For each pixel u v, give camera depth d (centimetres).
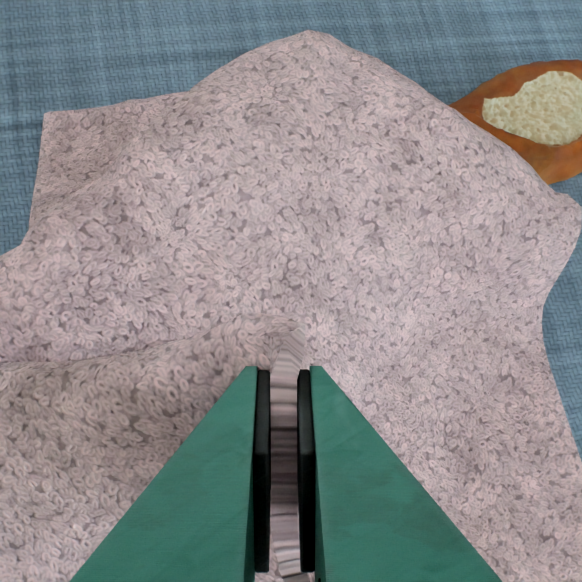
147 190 24.1
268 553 14.2
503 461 27.8
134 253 23.9
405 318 27.2
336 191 25.3
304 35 27.3
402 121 26.1
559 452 28.2
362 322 26.3
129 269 23.8
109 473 18.4
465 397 28.2
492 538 27.0
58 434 18.2
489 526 27.1
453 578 10.3
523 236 27.0
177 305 24.2
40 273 23.4
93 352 23.6
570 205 27.3
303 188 25.0
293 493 15.8
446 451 27.6
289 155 25.1
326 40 27.3
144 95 30.9
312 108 25.7
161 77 31.2
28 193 29.1
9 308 23.2
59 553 19.3
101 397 17.7
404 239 26.2
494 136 27.5
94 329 23.6
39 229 23.7
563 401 29.2
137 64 31.3
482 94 30.2
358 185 25.5
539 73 30.8
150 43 31.6
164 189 24.2
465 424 28.0
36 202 26.8
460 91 32.8
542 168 29.7
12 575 19.5
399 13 33.6
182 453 13.4
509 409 28.4
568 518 27.5
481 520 27.1
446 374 28.1
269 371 16.7
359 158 25.6
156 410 17.5
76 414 17.9
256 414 15.0
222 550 10.9
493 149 26.8
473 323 28.4
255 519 14.0
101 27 31.6
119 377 17.8
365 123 25.9
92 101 30.5
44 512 18.9
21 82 30.4
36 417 18.3
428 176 26.0
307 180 25.1
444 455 27.5
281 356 15.8
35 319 23.3
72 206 23.9
